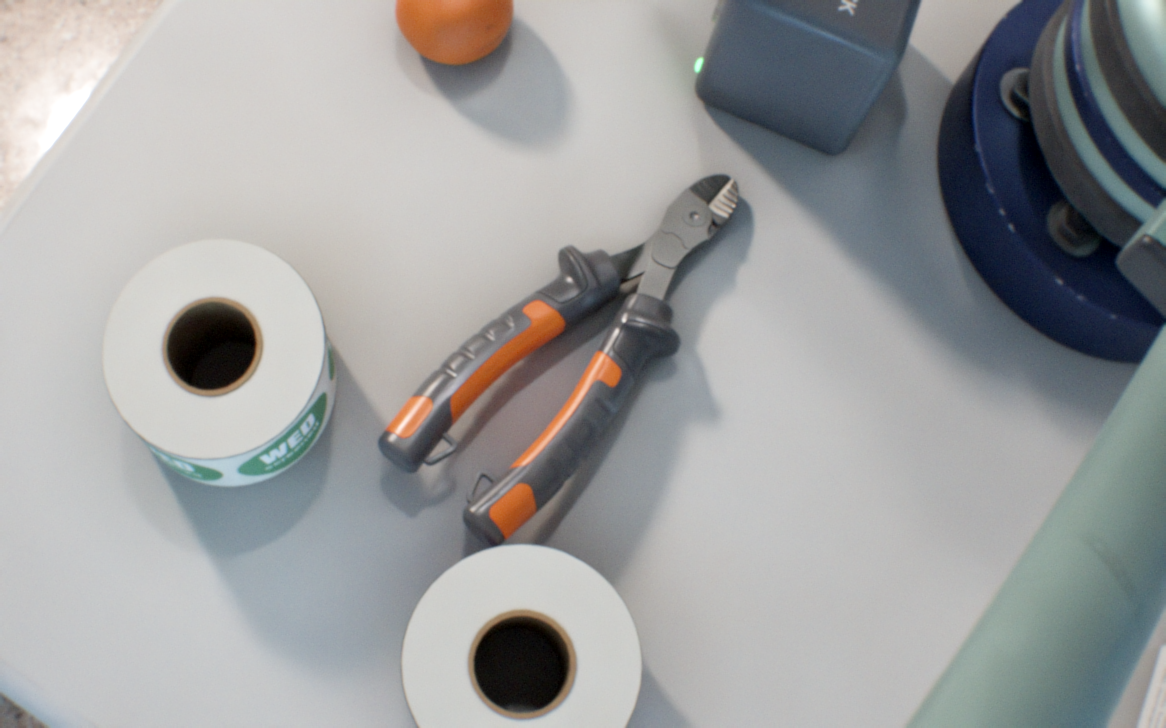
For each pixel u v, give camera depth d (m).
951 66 0.610
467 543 0.529
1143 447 0.223
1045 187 0.543
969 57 0.612
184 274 0.498
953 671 0.184
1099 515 0.207
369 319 0.552
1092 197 0.505
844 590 0.536
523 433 0.543
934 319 0.573
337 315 0.551
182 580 0.515
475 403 0.545
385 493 0.532
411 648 0.467
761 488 0.545
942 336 0.571
